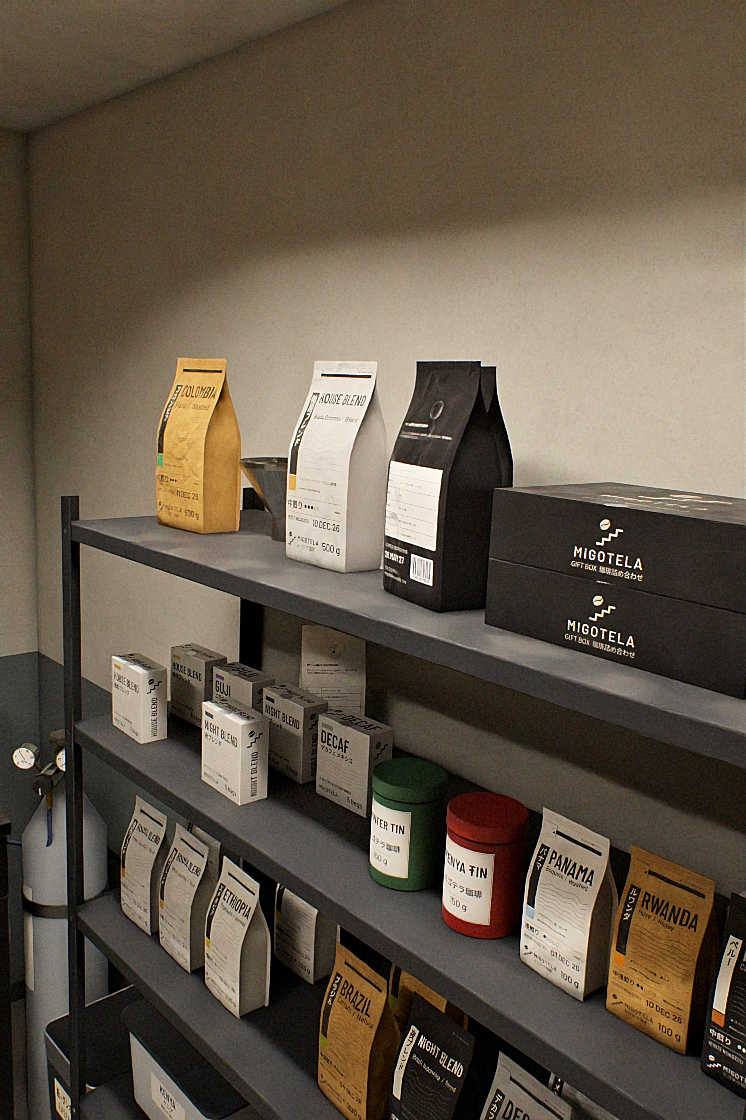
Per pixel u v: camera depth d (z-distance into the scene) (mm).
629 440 1146
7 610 2499
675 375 1093
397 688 1500
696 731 699
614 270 1140
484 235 1284
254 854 1164
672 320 1089
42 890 2088
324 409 1205
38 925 2109
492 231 1273
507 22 1223
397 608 1001
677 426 1097
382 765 1110
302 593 1052
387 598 1046
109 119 2016
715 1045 791
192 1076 1512
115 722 1539
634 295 1123
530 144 1214
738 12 1001
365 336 1480
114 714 1539
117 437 2121
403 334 1417
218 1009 1368
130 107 1947
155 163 1895
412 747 1486
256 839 1182
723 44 1016
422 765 1116
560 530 868
